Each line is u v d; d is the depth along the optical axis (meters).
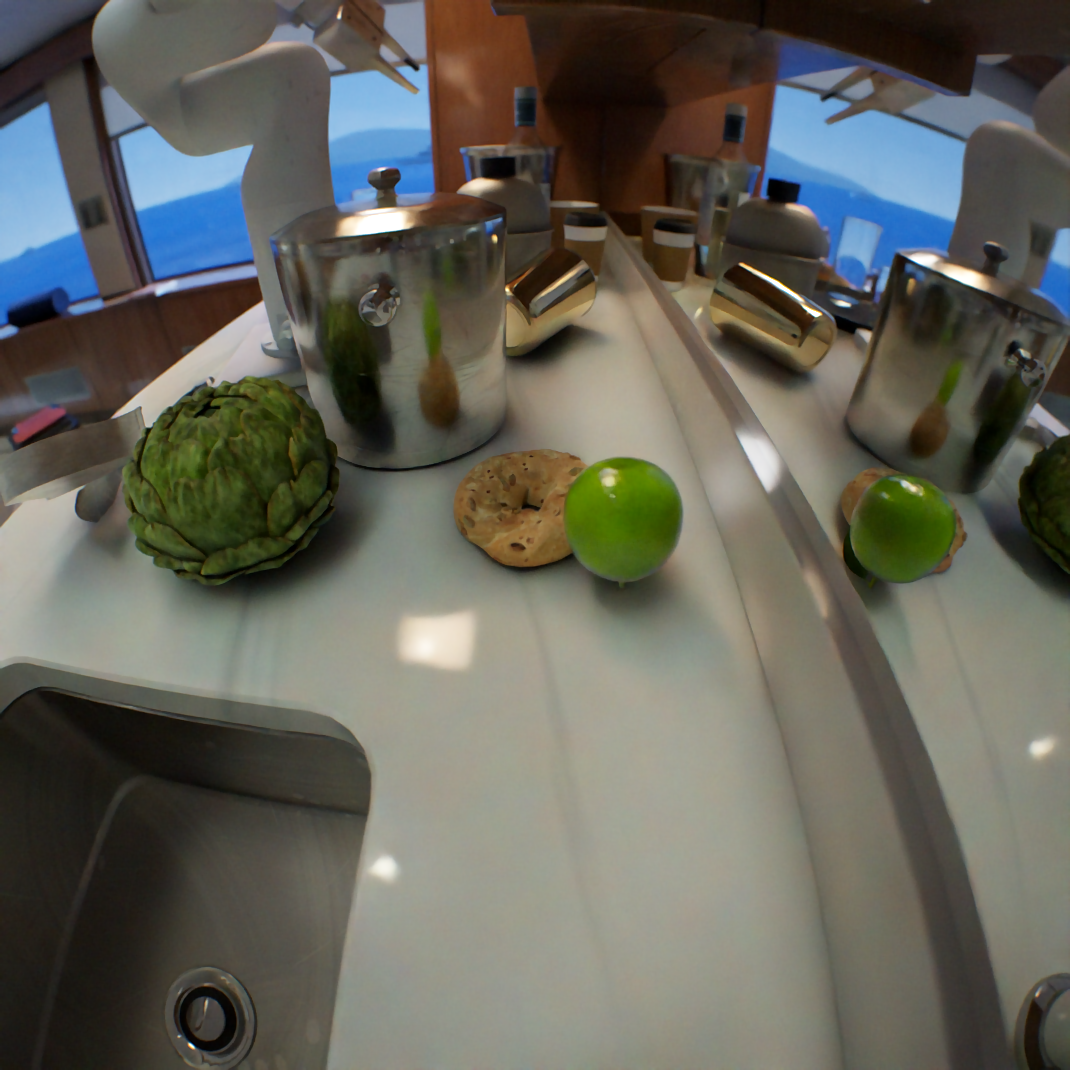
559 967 0.140
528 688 0.224
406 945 0.144
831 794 0.156
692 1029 0.121
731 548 0.279
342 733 0.225
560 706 0.217
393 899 0.155
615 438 0.381
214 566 0.225
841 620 0.176
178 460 0.205
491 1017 0.127
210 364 0.525
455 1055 0.116
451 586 0.269
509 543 0.266
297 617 0.251
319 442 0.259
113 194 1.687
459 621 0.252
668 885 0.160
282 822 0.319
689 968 0.137
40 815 0.234
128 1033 0.186
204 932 0.252
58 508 0.324
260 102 0.308
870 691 0.152
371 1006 0.127
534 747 0.203
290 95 0.311
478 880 0.162
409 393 0.304
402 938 0.145
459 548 0.291
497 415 0.368
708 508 0.319
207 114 0.308
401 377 0.295
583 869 0.166
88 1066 0.158
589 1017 0.127
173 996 0.214
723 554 0.288
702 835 0.173
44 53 1.032
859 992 0.111
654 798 0.186
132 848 0.286
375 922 0.149
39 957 0.192
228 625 0.245
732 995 0.128
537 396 0.431
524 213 0.549
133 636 0.236
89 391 2.225
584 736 0.206
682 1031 0.121
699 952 0.141
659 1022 0.124
